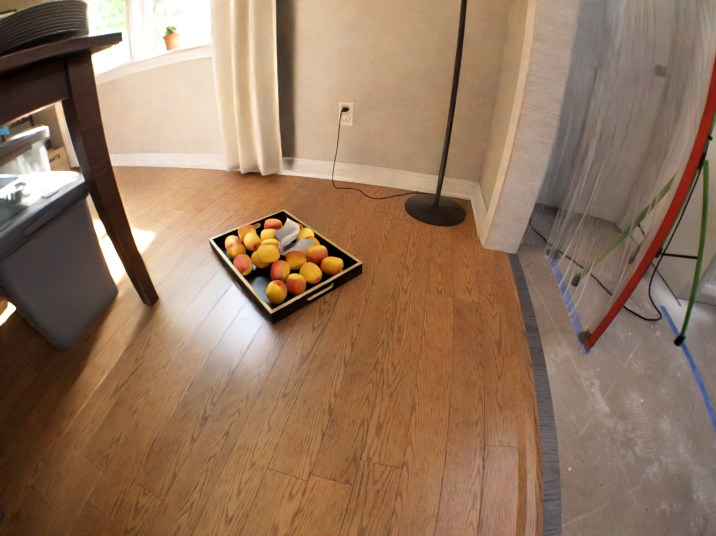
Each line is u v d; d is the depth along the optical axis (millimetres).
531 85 720
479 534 357
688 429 404
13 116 279
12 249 398
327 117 1381
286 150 1535
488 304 851
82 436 423
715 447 317
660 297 852
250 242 979
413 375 660
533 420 540
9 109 265
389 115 1308
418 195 1405
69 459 366
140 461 424
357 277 937
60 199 507
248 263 893
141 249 1008
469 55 1057
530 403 576
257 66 1177
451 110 1043
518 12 762
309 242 960
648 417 478
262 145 1409
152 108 1538
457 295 882
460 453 501
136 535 294
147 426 492
